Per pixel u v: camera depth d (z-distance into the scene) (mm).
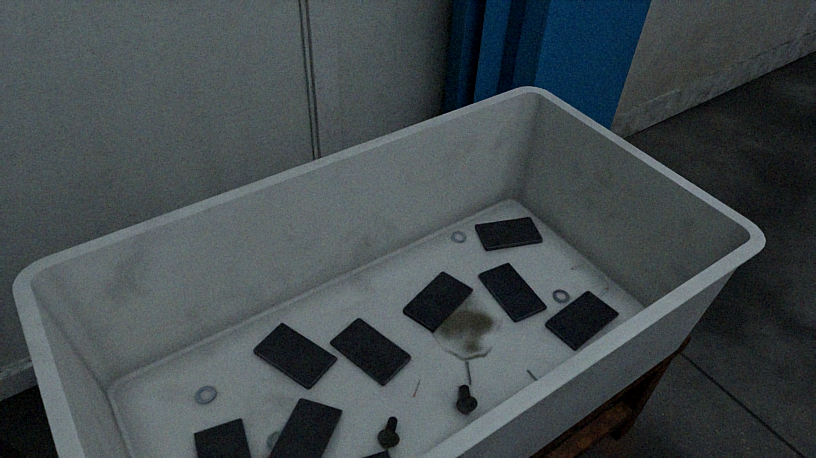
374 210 1027
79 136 1003
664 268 984
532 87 1097
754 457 1186
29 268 733
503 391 919
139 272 819
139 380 908
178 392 896
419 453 842
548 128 1095
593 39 1165
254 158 1241
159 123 1072
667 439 1206
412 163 1016
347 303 1032
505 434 686
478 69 1166
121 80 988
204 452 820
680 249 945
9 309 1120
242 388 905
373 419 877
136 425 855
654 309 726
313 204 937
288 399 895
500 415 615
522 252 1139
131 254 796
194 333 943
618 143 978
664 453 1185
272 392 902
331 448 842
